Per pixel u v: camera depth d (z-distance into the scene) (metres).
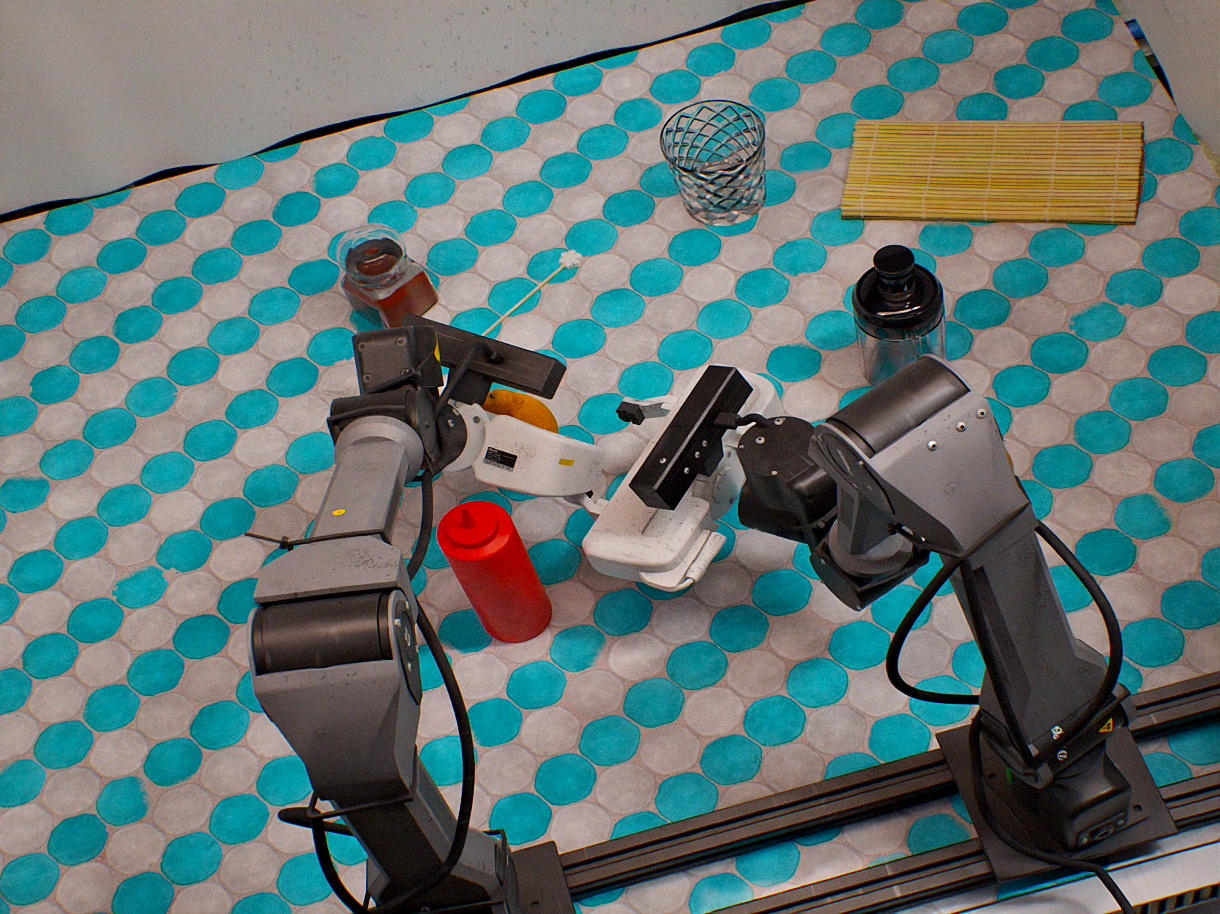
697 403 1.550
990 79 1.934
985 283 1.812
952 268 1.825
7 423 1.879
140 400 1.873
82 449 1.852
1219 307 1.765
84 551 1.794
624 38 2.009
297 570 1.235
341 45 1.930
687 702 1.637
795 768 1.595
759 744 1.610
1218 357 1.739
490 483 1.567
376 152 1.993
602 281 1.872
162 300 1.931
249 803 1.644
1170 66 1.880
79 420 1.870
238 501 1.799
